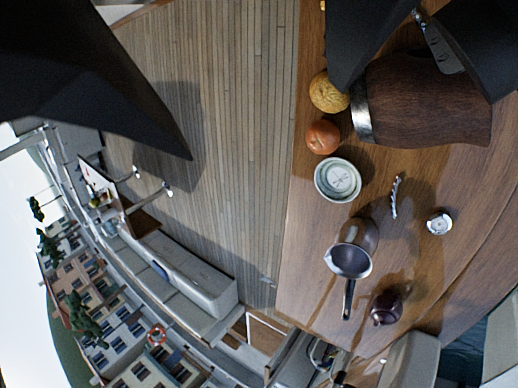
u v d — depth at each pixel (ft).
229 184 6.500
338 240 1.346
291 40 3.611
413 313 1.517
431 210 1.134
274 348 11.070
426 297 1.381
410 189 1.172
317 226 1.727
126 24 5.829
